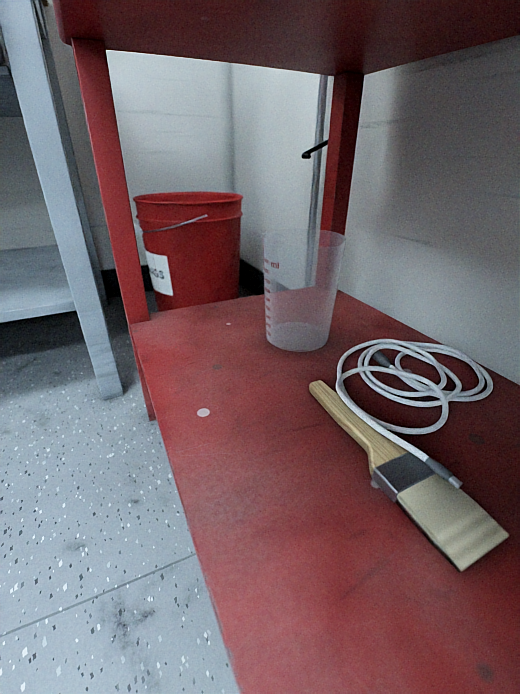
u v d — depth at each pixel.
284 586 0.207
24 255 0.900
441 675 0.168
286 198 0.912
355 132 0.549
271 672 0.170
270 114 0.893
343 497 0.264
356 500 0.262
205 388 0.389
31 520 0.462
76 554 0.423
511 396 0.378
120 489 0.510
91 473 0.536
